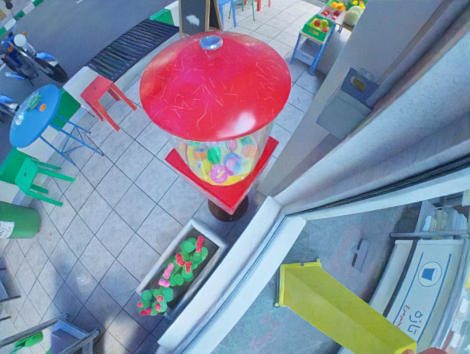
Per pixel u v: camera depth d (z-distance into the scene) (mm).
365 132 245
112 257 1297
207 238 1040
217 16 1690
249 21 2239
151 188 1483
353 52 257
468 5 60
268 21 2247
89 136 1656
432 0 113
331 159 359
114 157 1575
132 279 1246
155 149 1596
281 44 2058
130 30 2045
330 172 399
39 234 1325
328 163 377
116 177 1514
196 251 886
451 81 107
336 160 350
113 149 1602
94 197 1455
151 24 2079
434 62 109
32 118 898
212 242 1024
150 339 1089
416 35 159
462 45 78
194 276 958
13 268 1185
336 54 1872
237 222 1398
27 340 824
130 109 1745
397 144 216
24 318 1022
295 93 1786
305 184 536
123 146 1609
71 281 1206
